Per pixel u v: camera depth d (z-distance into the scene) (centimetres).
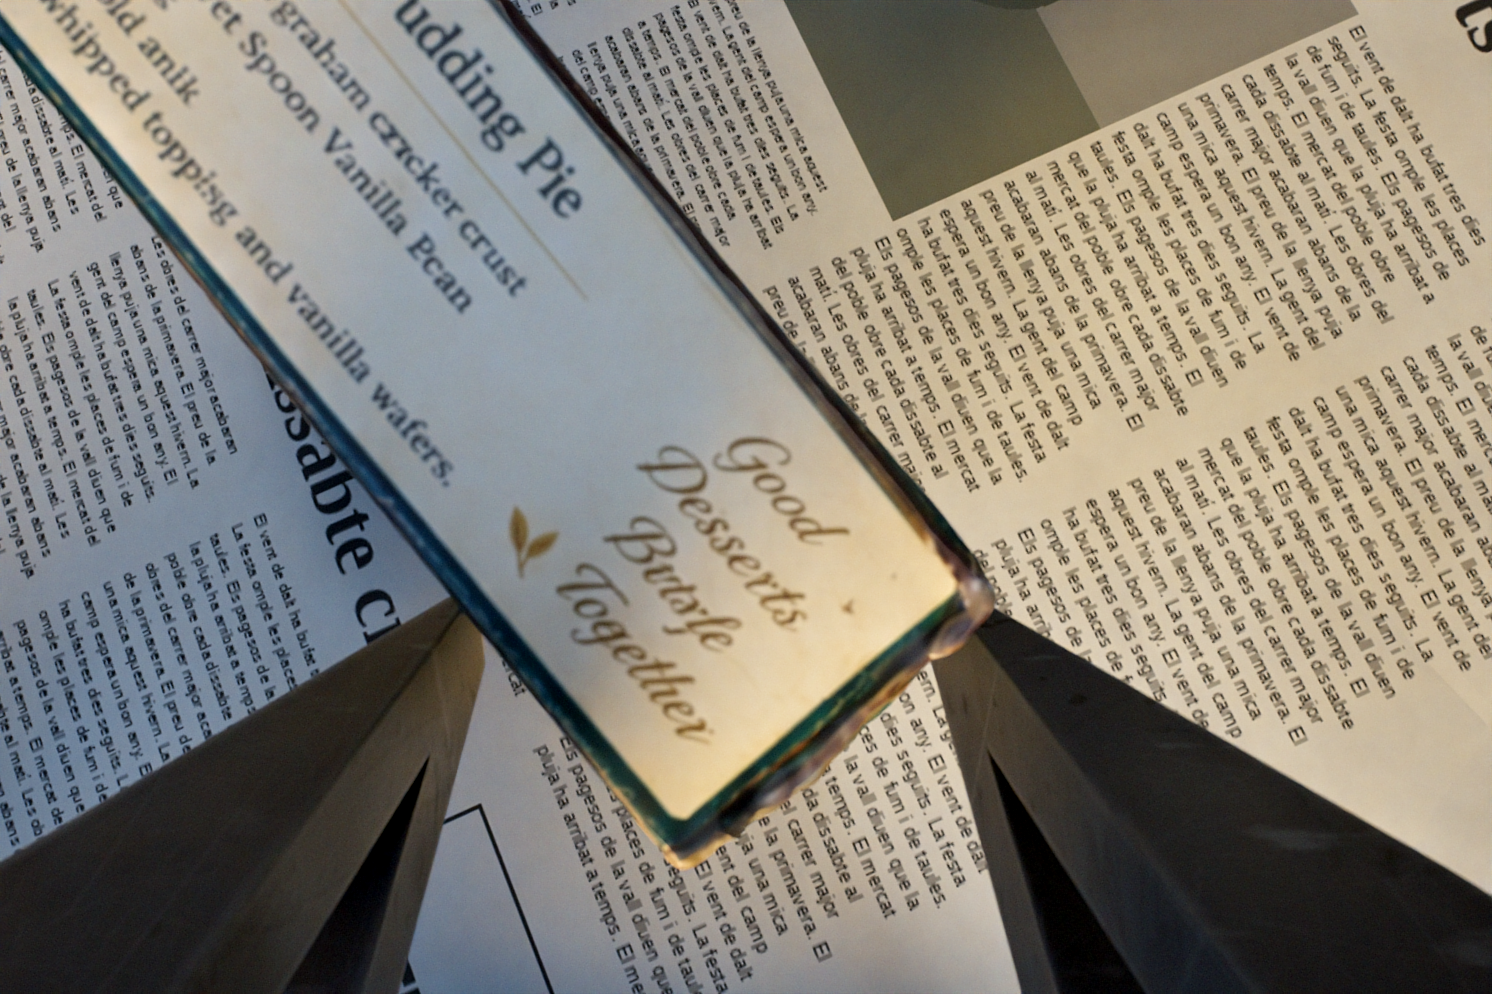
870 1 25.2
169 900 7.4
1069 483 23.2
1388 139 24.0
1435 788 21.9
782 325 24.1
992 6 25.0
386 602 23.6
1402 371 23.2
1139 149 24.3
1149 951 7.9
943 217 24.3
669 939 22.2
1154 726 9.5
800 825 22.4
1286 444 23.1
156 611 23.9
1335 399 23.2
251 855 7.9
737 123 24.9
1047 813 9.7
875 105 24.8
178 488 24.3
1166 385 23.4
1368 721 22.1
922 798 22.4
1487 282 23.4
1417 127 24.0
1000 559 23.0
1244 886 7.5
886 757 22.5
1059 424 23.4
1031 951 10.3
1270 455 23.1
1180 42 24.6
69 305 25.1
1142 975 8.1
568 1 25.6
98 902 7.3
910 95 24.8
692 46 25.2
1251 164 24.1
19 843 23.3
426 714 10.9
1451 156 23.8
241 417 24.4
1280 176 24.0
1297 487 22.9
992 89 24.7
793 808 22.5
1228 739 22.2
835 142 24.7
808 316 24.1
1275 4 24.6
